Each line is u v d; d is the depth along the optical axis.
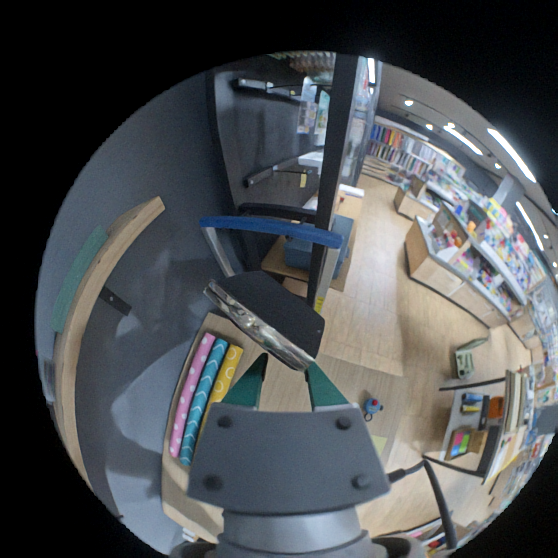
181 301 0.359
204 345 0.395
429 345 1.437
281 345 0.107
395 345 1.418
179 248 0.285
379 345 1.410
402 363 1.351
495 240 0.618
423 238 1.376
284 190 0.476
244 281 0.134
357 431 0.055
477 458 0.742
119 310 0.160
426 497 0.673
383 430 0.367
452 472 0.767
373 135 2.111
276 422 0.057
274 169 0.302
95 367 0.099
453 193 1.414
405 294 1.668
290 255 0.507
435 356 1.390
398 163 2.772
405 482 0.841
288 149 0.328
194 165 0.177
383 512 0.679
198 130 0.099
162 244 0.229
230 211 0.292
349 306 1.547
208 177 0.241
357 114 0.361
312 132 0.362
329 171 0.173
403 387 0.419
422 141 1.517
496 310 1.188
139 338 0.232
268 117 0.152
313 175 0.667
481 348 1.461
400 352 1.393
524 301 0.682
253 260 0.477
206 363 0.380
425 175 1.570
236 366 0.404
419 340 1.453
